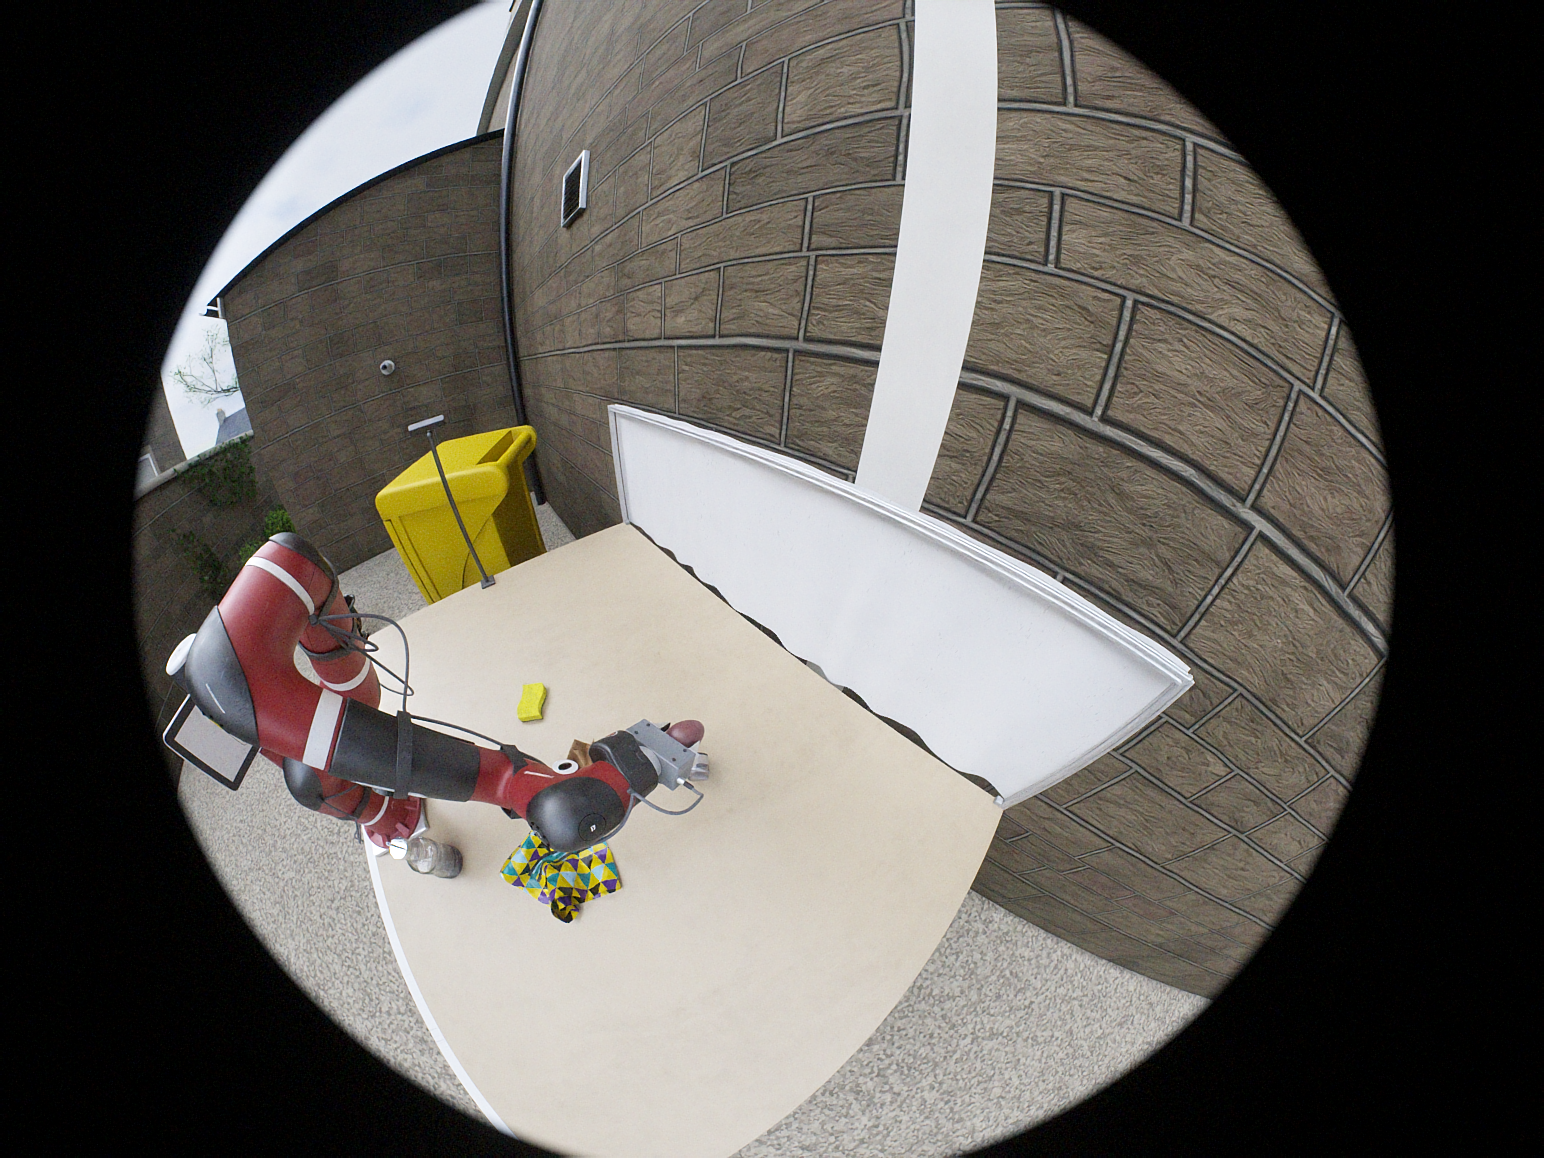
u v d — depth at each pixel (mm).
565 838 250
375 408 1794
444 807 441
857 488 613
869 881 471
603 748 367
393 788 179
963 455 491
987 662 551
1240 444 150
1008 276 304
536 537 1986
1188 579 263
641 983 276
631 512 1471
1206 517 221
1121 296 205
